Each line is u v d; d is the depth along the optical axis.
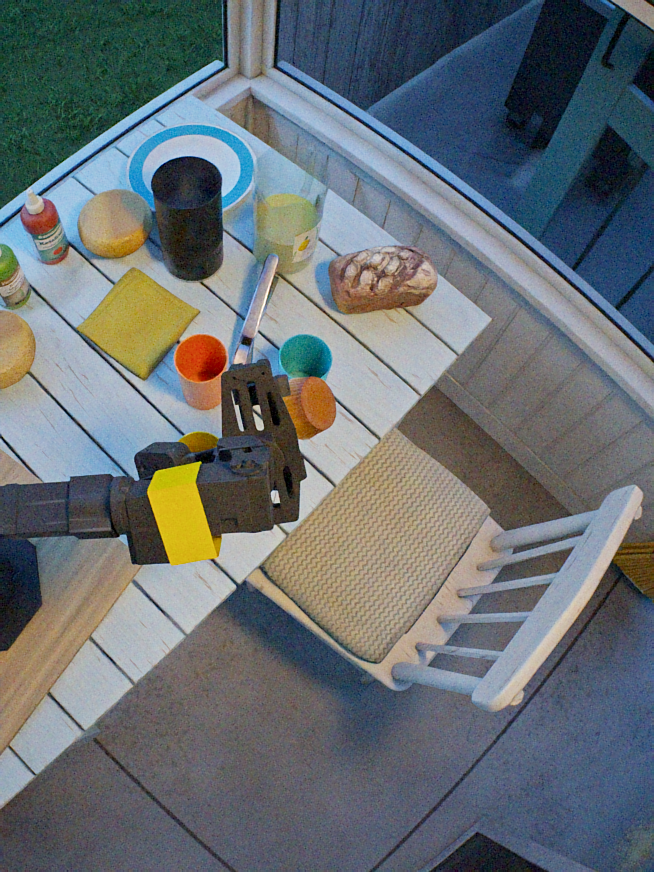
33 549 0.973
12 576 0.960
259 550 0.989
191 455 0.615
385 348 1.087
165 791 1.544
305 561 1.215
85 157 1.331
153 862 1.484
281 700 1.614
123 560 0.977
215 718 1.602
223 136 1.191
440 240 1.412
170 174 0.995
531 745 1.556
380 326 1.099
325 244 1.155
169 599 0.968
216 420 1.051
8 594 0.932
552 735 1.561
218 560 0.985
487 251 1.287
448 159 2.127
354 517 1.234
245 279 1.128
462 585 1.253
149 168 1.179
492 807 1.509
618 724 1.559
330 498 1.243
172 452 0.610
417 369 1.075
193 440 0.946
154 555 0.539
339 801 1.530
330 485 1.018
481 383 1.687
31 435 1.047
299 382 0.706
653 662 1.608
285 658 1.647
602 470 1.511
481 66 2.294
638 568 1.514
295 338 0.971
